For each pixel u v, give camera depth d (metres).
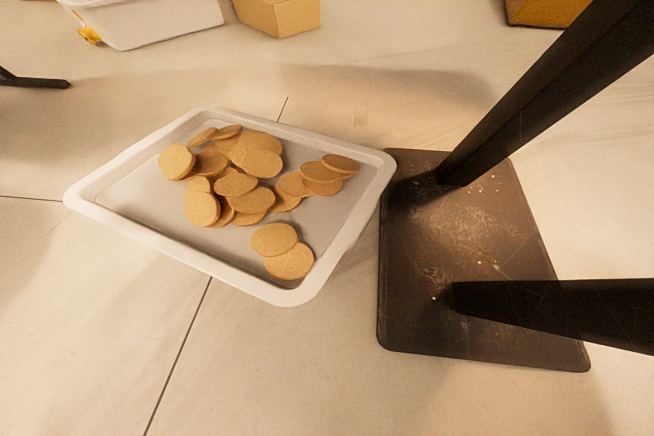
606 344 0.190
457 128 0.709
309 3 1.005
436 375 0.373
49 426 0.340
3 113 0.753
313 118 0.737
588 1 0.982
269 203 0.294
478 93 0.813
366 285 0.451
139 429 0.338
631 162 0.630
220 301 0.435
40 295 0.441
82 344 0.397
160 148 0.373
